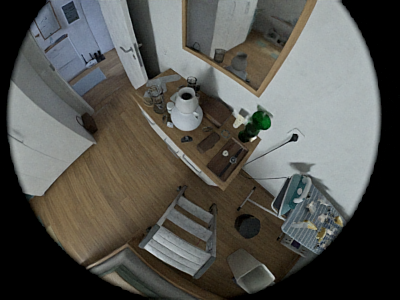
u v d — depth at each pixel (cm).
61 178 118.1
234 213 119.8
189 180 138.4
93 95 193.4
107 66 233.5
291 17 28.1
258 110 69.9
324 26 21.8
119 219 107.9
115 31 95.5
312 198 53.4
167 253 48.6
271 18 33.5
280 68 45.1
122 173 136.3
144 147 155.0
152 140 160.3
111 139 156.8
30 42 46.9
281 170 85.4
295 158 66.8
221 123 79.0
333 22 18.3
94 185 123.7
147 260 65.3
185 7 54.7
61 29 139.4
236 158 74.4
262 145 86.6
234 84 71.6
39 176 81.0
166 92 98.9
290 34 32.5
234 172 71.2
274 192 116.6
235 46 53.4
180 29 71.7
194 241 102.8
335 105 32.9
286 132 62.4
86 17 166.0
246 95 70.0
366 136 22.9
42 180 86.6
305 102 44.3
